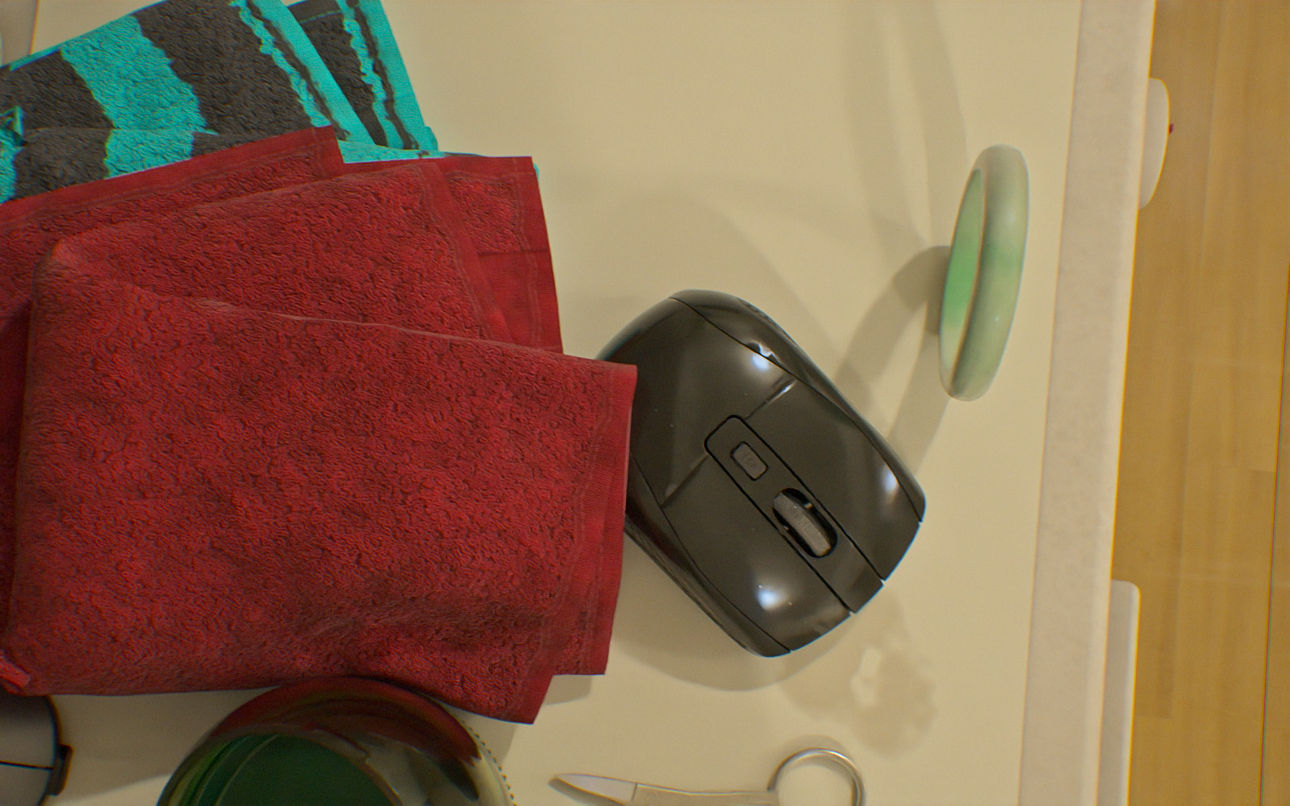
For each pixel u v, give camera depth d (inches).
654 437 21.19
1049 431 22.62
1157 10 58.10
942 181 23.04
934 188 23.03
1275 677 55.09
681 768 22.02
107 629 20.43
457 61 23.31
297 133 21.68
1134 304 56.75
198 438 20.30
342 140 22.47
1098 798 23.68
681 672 22.18
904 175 23.06
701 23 23.36
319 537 20.37
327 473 20.41
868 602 22.29
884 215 22.98
